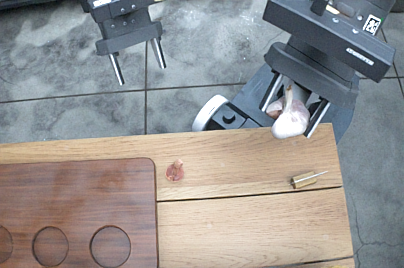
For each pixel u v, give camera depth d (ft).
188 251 2.189
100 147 2.460
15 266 2.065
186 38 5.796
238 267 2.147
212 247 2.198
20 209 2.215
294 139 2.470
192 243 2.209
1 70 5.641
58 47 5.785
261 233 2.228
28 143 2.474
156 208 2.252
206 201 2.312
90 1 1.538
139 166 2.332
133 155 2.436
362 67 0.957
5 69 5.646
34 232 2.157
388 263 4.389
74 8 6.115
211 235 2.227
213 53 5.677
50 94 5.437
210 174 2.382
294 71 1.299
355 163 4.955
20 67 5.651
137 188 2.275
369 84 5.453
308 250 2.178
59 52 5.744
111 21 1.812
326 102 1.323
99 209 2.222
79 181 2.293
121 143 2.470
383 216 4.646
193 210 2.290
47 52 5.752
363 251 4.471
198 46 5.732
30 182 2.288
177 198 2.322
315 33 0.974
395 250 4.453
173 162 2.416
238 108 4.654
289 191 2.340
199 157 2.428
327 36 0.958
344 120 4.613
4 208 2.215
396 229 4.567
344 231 2.217
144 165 2.334
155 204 2.239
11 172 2.315
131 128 5.199
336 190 2.325
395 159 4.965
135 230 2.172
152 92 5.421
